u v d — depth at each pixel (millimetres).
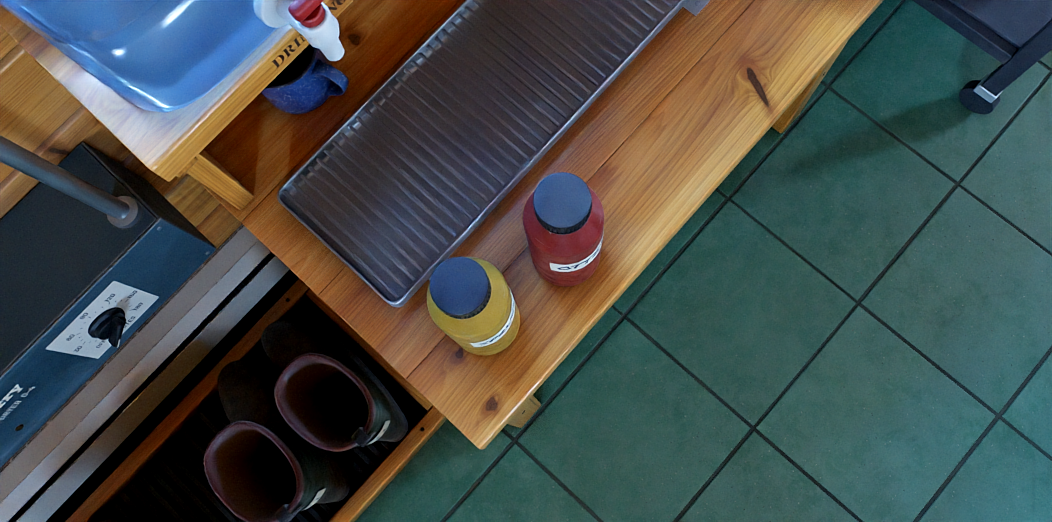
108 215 970
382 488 1504
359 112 899
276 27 609
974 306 1543
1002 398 1503
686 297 1578
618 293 861
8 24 652
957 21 1461
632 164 890
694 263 1592
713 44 917
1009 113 1624
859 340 1541
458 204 868
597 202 724
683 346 1557
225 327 1523
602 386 1548
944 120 1629
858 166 1617
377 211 871
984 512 1461
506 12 915
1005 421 1495
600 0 932
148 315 1103
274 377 1517
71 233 978
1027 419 1493
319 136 918
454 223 882
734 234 1600
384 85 902
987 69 1648
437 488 1523
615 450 1521
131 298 1042
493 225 883
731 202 1617
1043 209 1578
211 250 1116
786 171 1623
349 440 1307
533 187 890
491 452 1532
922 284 1558
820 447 1502
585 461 1519
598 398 1544
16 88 878
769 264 1583
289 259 887
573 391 1549
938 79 1649
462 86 917
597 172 890
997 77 1496
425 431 1497
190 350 1475
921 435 1496
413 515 1514
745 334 1556
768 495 1488
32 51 645
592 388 1549
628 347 1562
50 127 952
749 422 1519
